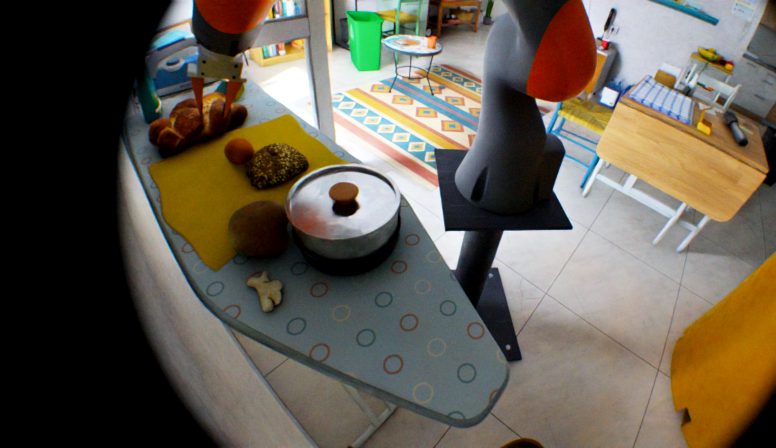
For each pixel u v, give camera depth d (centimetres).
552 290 152.8
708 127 145.0
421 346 39.4
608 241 185.9
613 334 139.7
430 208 180.4
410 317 42.1
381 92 278.9
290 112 74.7
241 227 39.8
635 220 205.7
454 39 447.6
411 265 48.3
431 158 216.7
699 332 124.0
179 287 55.5
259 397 59.5
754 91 440.7
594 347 133.5
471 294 113.9
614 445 104.1
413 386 35.6
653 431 109.0
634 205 218.3
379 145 217.4
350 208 43.2
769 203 262.1
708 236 207.2
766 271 100.7
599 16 335.7
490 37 62.5
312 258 41.4
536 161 74.4
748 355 90.4
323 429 93.9
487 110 69.6
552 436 104.4
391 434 97.1
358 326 39.8
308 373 106.0
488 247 96.3
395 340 39.4
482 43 456.5
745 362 90.6
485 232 91.6
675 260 183.5
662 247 190.3
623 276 167.2
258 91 80.0
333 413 98.2
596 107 220.9
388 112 254.0
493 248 97.9
